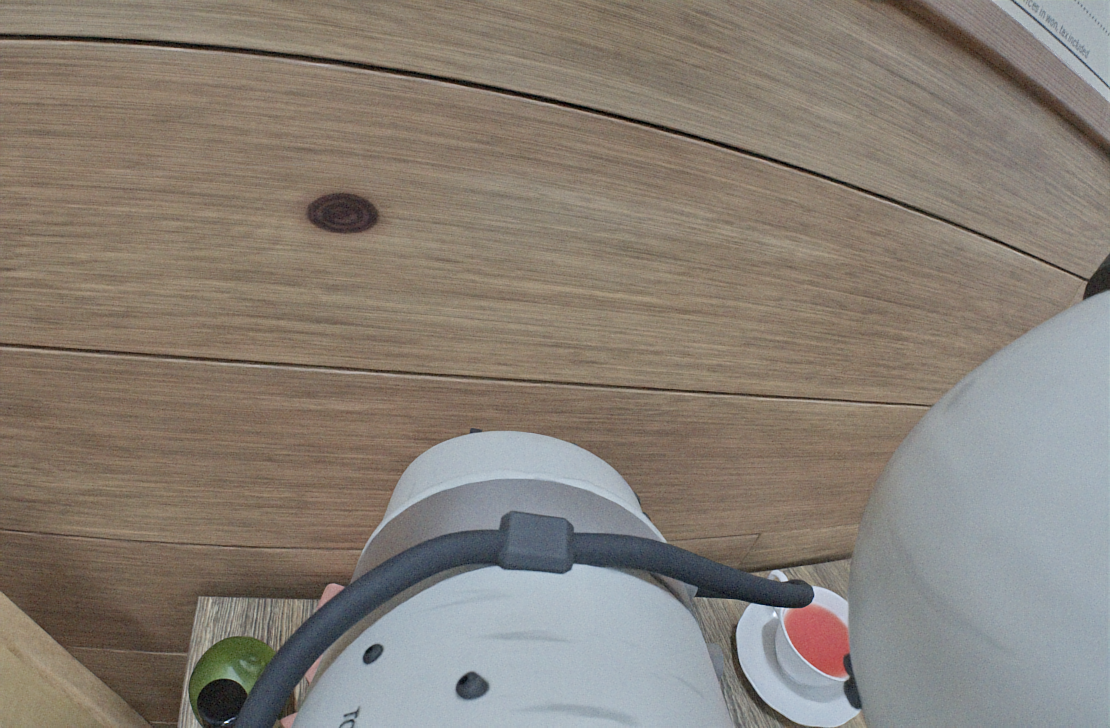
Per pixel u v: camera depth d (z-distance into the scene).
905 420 0.559
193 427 0.345
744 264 0.389
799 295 0.419
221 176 0.265
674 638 0.087
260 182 0.274
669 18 0.280
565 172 0.319
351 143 0.277
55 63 0.205
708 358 0.431
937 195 0.397
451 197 0.309
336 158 0.279
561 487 0.115
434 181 0.302
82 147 0.232
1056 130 0.389
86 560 0.384
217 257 0.289
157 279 0.284
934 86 0.341
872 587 0.053
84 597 0.407
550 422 0.426
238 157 0.263
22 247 0.246
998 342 0.532
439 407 0.391
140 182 0.252
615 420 0.443
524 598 0.081
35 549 0.363
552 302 0.367
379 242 0.313
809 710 0.480
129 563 0.398
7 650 0.268
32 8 0.187
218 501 0.386
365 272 0.321
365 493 0.420
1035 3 0.302
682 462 0.495
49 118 0.218
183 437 0.347
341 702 0.069
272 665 0.074
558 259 0.350
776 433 0.508
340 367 0.357
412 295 0.338
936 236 0.422
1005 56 0.310
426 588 0.086
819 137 0.345
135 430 0.333
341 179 0.286
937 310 0.474
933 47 0.323
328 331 0.335
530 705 0.062
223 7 0.220
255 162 0.267
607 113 0.316
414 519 0.109
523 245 0.338
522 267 0.347
